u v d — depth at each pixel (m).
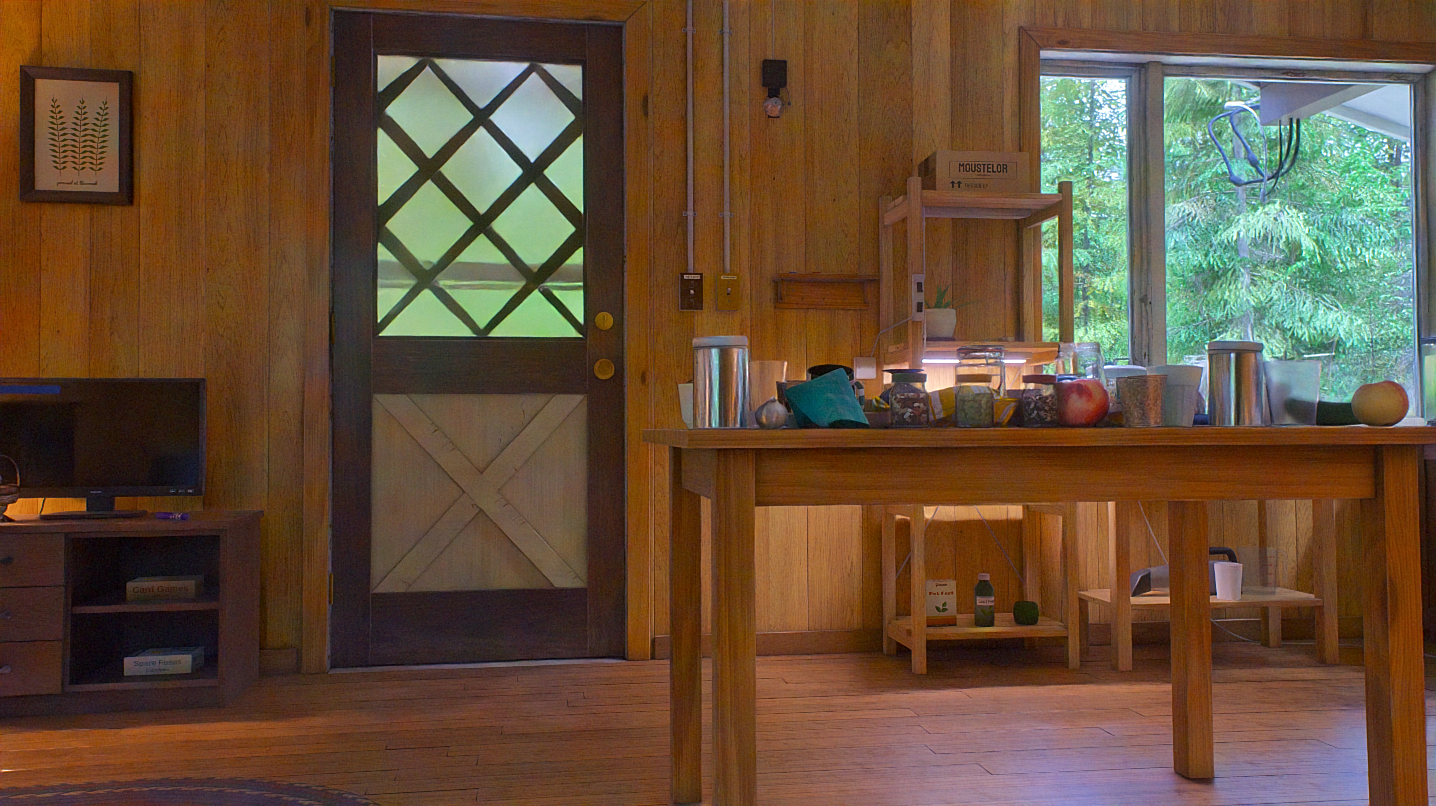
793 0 3.830
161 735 2.837
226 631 3.117
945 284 3.880
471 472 3.635
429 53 3.654
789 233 3.805
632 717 2.964
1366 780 2.449
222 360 3.529
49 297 3.463
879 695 3.195
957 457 1.796
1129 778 2.451
